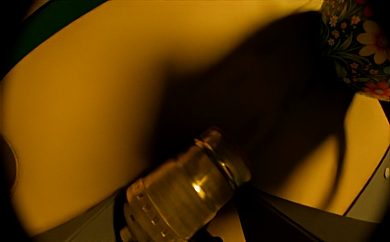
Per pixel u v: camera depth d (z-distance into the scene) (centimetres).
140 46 10.0
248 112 11.3
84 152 9.2
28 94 8.5
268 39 11.8
